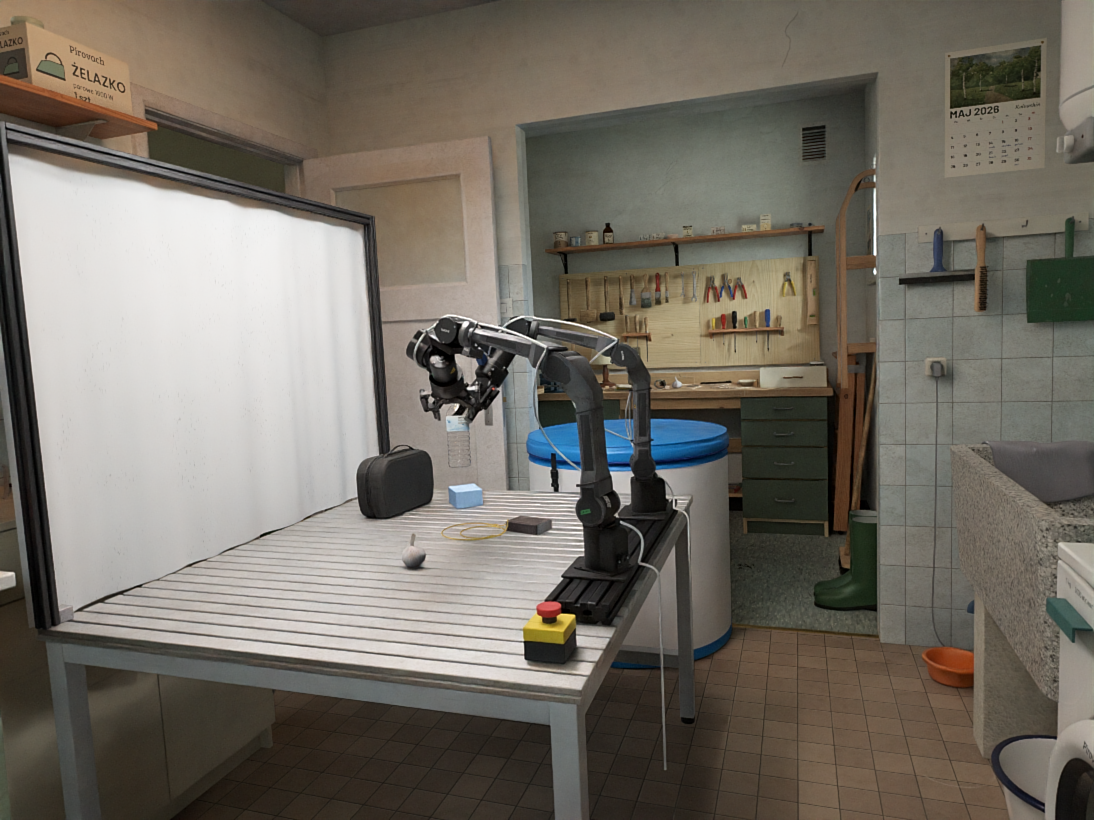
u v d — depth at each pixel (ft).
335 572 5.481
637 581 5.002
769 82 9.012
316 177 10.338
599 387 4.765
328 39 10.867
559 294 17.086
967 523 6.357
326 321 7.622
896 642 9.214
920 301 8.733
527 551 5.787
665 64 9.380
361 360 8.279
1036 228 8.234
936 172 8.541
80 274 5.026
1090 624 3.547
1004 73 8.224
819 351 15.337
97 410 5.137
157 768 6.111
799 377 13.860
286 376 6.976
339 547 6.151
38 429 4.561
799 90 9.177
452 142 9.712
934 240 8.487
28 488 4.511
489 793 6.584
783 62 8.939
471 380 10.015
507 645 4.044
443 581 5.163
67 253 4.933
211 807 6.569
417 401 10.292
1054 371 8.372
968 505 6.250
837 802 6.239
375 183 10.094
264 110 9.689
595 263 16.739
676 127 15.863
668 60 9.363
